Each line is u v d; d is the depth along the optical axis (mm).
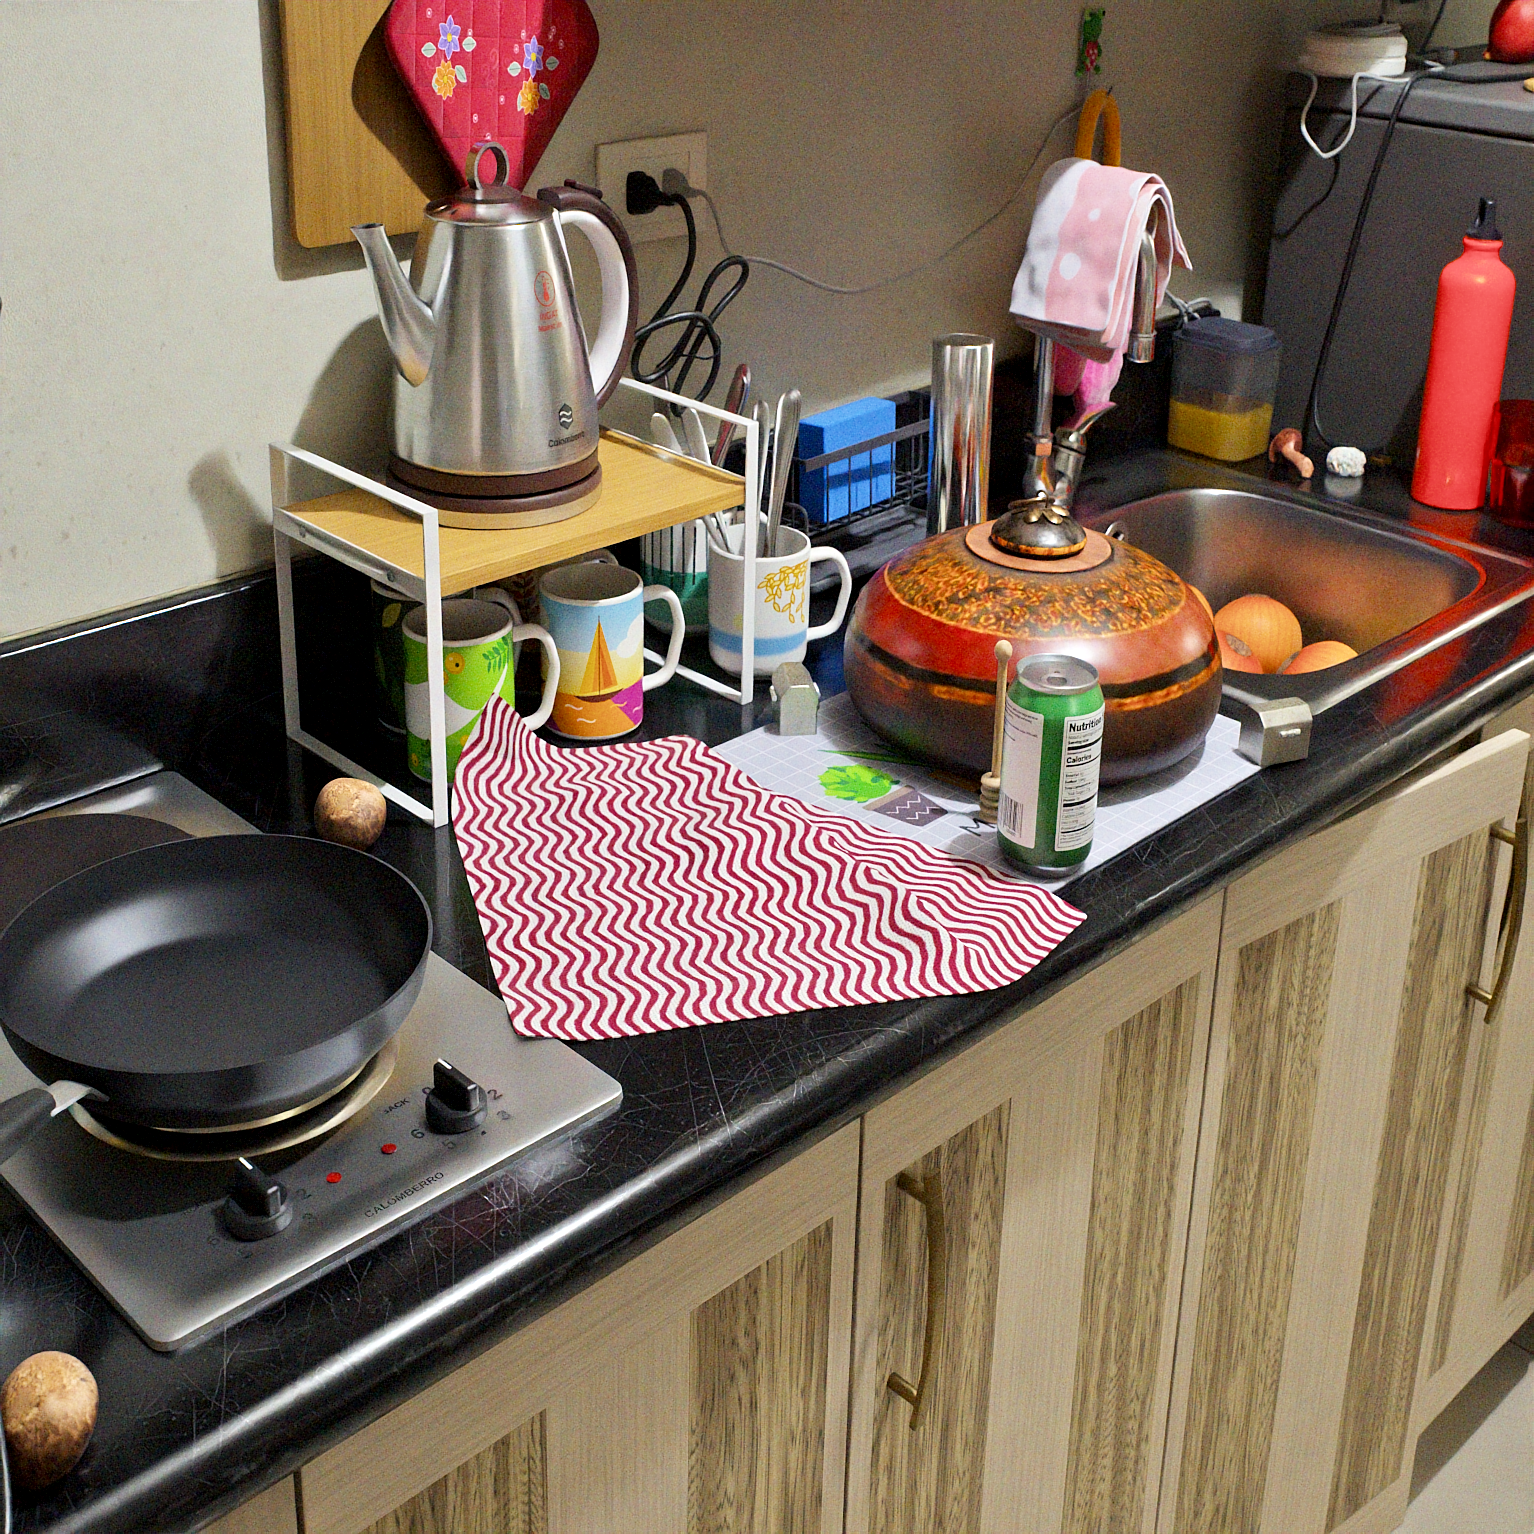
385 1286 951
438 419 1383
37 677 1335
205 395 1395
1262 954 1503
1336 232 2168
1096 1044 1369
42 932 1118
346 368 1473
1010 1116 1311
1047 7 1947
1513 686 1668
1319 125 2155
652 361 1690
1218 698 1463
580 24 1536
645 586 1514
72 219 1295
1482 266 1957
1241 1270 1613
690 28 1629
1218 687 1460
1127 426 2192
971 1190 1298
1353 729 1546
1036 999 1245
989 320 2005
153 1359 904
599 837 1354
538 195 1449
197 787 1399
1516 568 1869
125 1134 1038
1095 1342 1479
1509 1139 2025
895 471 1901
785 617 1577
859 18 1765
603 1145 1053
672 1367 1116
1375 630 1976
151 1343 910
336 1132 1053
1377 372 2168
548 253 1388
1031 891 1297
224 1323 926
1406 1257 1793
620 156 1599
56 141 1274
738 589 1567
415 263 1393
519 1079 1100
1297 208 2195
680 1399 1129
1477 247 1957
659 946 1230
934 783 1437
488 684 1398
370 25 1396
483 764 1409
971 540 1490
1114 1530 1584
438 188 1472
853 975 1205
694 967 1209
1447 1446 2207
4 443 1299
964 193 1928
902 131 1842
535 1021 1144
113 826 1304
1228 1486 1700
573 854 1332
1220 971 1473
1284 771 1477
